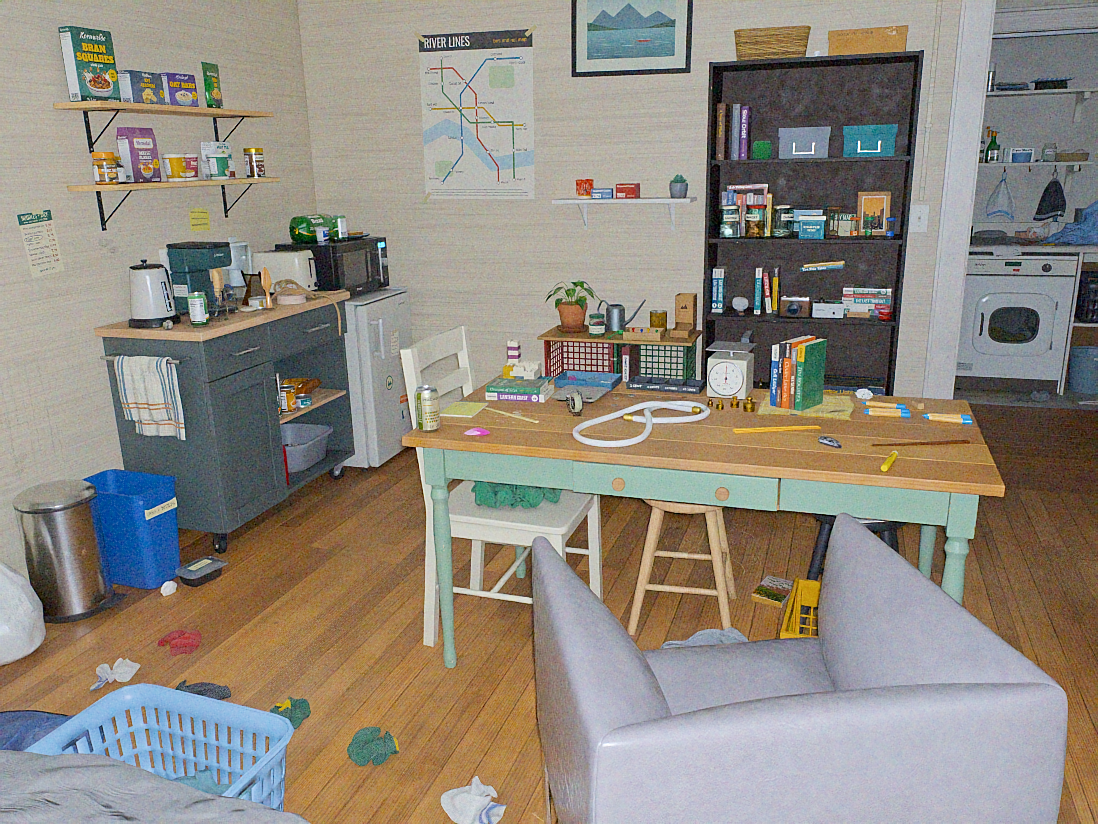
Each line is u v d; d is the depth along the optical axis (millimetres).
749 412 2585
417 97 4341
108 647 2831
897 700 1238
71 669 2712
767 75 3778
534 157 4240
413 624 2926
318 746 2325
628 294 4279
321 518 3820
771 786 1211
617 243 4228
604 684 1298
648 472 2238
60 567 2935
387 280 4488
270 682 2618
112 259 3411
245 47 4062
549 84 4122
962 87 3587
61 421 3237
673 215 4105
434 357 2716
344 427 4238
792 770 1210
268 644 2826
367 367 4188
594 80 4053
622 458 2250
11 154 2972
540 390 2749
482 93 4230
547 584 1611
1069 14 4613
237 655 2767
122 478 3343
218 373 3271
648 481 2244
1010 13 4692
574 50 4022
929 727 1227
